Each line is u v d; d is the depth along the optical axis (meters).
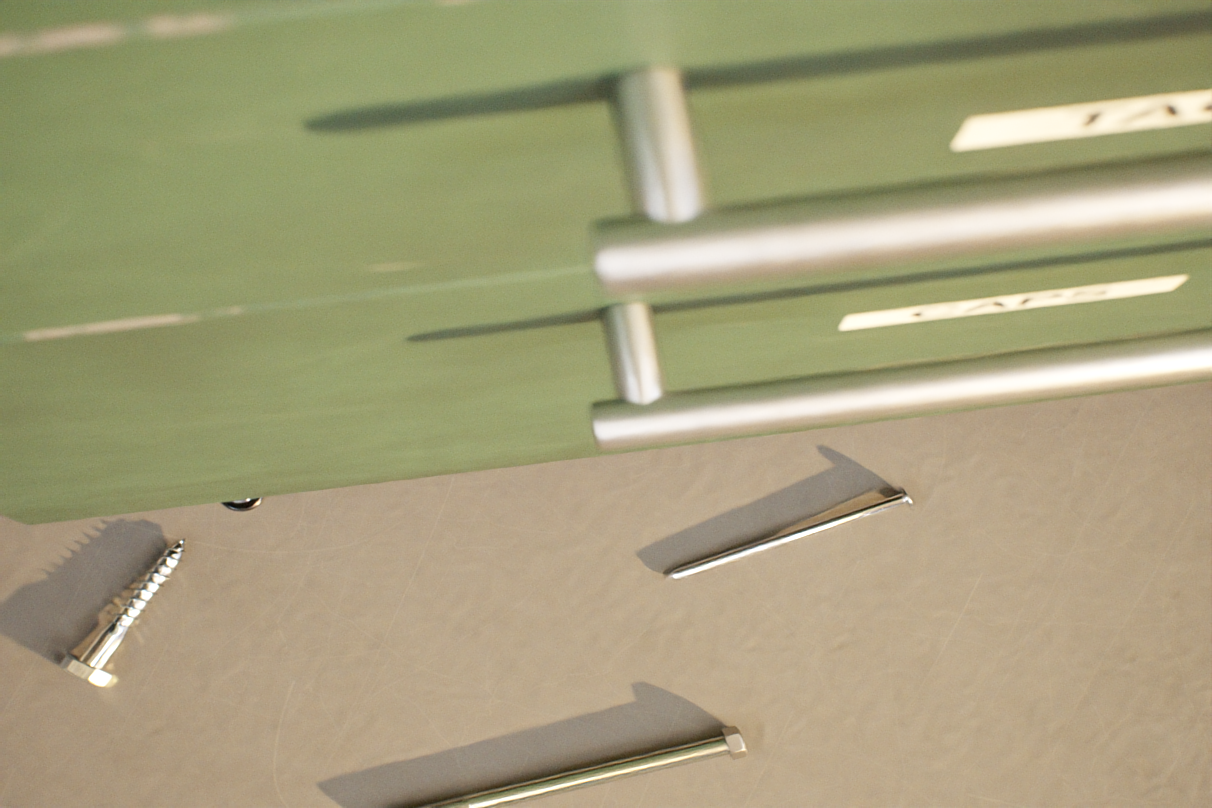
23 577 0.936
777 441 0.948
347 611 0.935
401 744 0.927
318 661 0.932
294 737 0.927
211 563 0.938
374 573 0.938
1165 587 0.939
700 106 0.380
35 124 0.342
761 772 0.926
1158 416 0.951
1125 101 0.412
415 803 0.923
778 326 0.613
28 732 0.926
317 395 0.632
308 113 0.355
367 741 0.927
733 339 0.626
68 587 0.936
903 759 0.927
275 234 0.434
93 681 0.915
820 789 0.925
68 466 0.710
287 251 0.449
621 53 0.344
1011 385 0.548
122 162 0.370
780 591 0.938
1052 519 0.943
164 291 0.472
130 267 0.446
